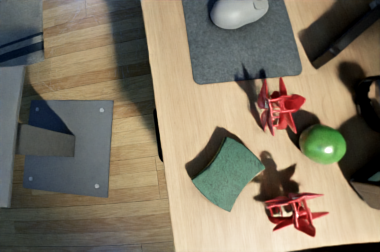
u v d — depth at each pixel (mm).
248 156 330
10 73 582
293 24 381
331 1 377
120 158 1132
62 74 1264
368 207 311
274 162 347
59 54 1291
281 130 354
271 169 346
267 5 374
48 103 1232
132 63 1211
